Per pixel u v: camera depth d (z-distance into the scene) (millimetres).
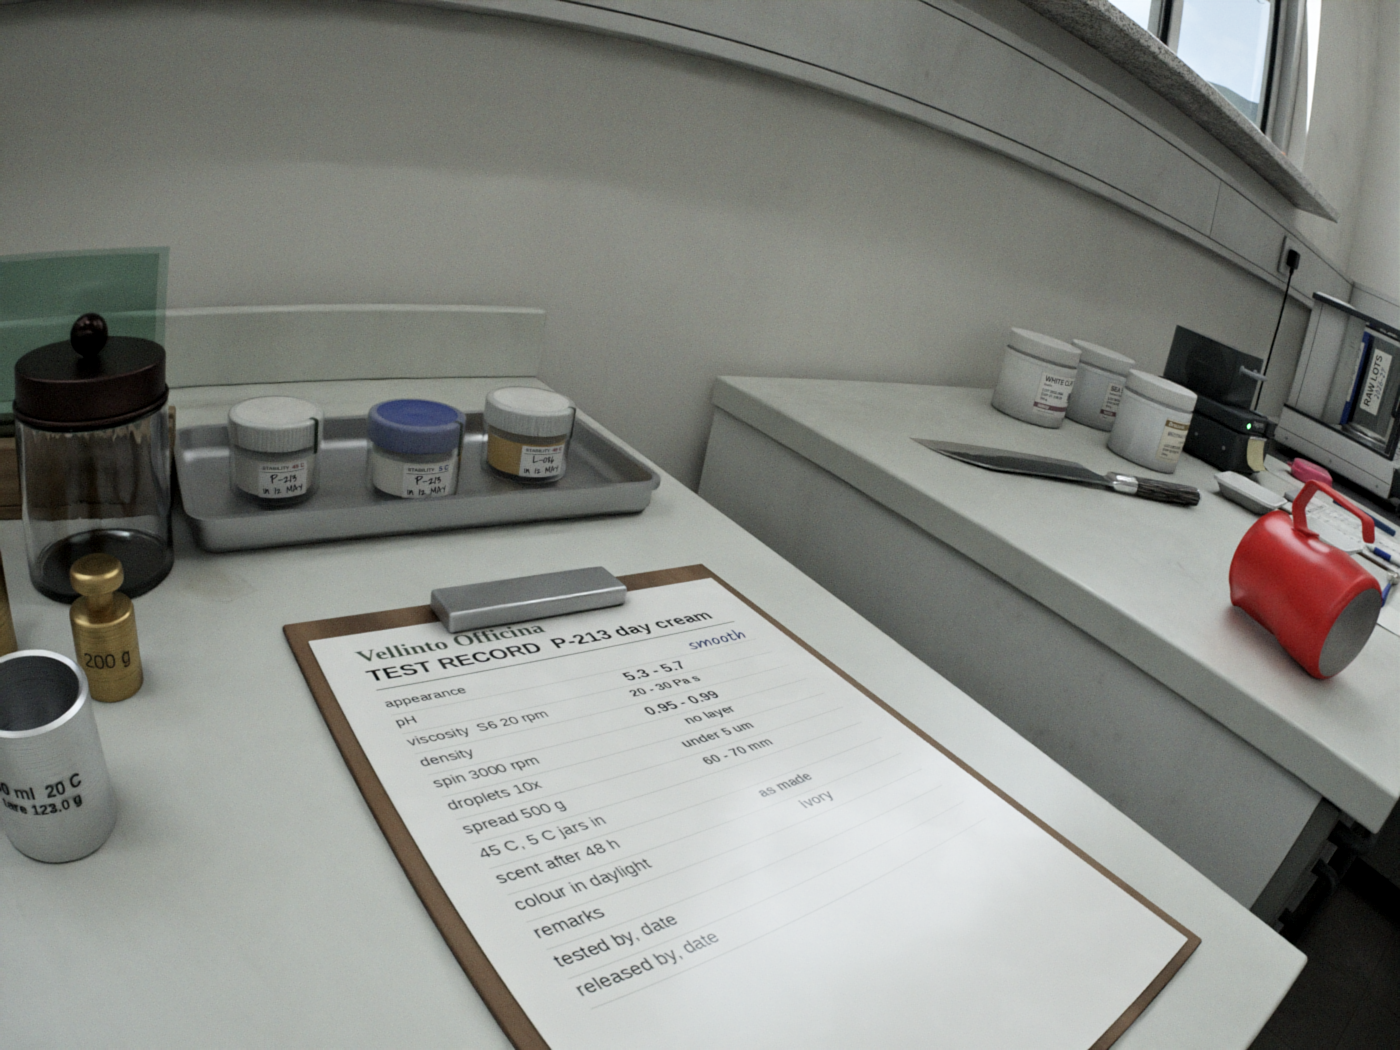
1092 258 1207
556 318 801
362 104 615
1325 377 1286
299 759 287
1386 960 1318
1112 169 1079
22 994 160
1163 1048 219
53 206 506
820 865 285
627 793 304
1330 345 1267
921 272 1024
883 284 999
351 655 343
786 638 426
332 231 652
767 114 818
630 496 528
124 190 537
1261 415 1065
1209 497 899
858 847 297
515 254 750
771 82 802
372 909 236
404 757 296
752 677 389
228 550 399
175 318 575
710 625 424
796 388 915
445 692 336
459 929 233
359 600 391
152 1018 174
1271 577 524
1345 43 1525
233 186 588
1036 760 371
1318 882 1592
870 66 800
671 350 884
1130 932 266
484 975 219
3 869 195
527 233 747
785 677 393
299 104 587
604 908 252
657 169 785
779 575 500
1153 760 535
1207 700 492
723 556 509
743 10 702
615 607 423
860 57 789
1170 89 1076
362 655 345
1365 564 817
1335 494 499
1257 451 1052
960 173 989
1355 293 1942
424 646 361
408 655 353
